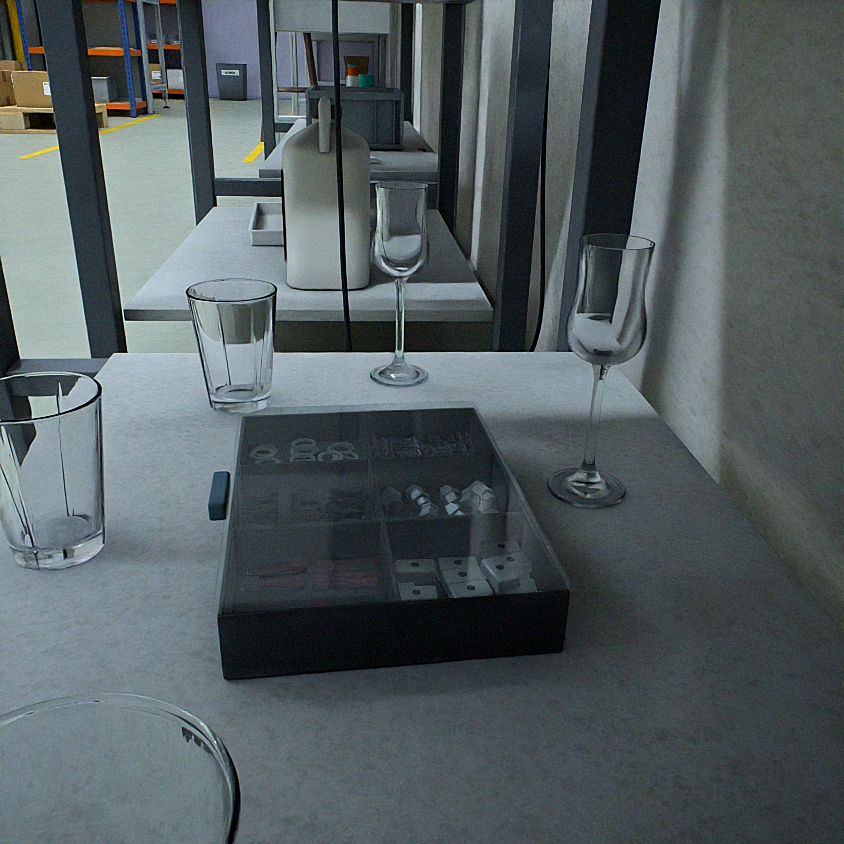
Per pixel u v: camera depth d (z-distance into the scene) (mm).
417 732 361
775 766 349
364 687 386
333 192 1162
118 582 456
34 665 393
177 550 487
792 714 377
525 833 315
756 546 508
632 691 388
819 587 551
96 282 1055
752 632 431
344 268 992
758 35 627
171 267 1330
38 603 437
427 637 394
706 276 723
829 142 535
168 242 2262
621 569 481
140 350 1452
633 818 323
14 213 2586
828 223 537
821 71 543
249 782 334
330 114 1169
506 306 1114
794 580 475
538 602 395
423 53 3497
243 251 1449
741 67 655
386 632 389
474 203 2085
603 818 323
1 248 2142
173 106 7485
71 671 390
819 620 442
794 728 369
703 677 398
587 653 412
